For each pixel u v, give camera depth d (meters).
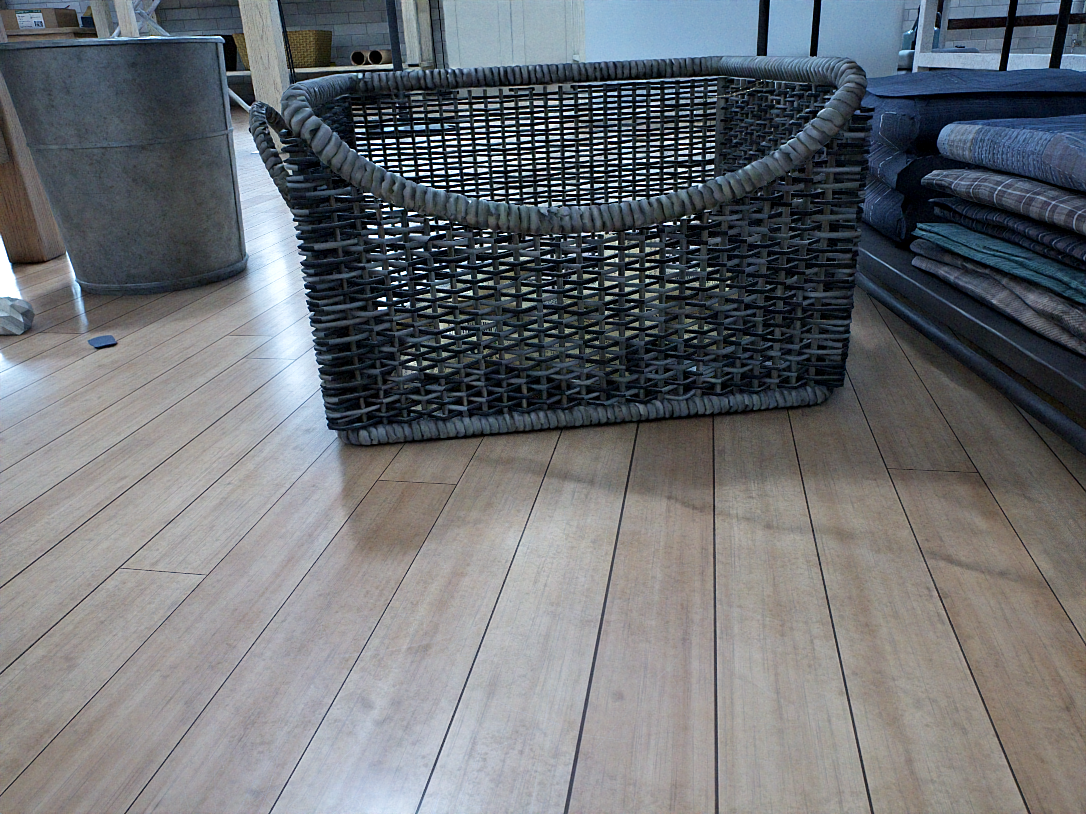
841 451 0.572
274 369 0.772
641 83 0.820
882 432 0.596
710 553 0.465
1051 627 0.396
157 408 0.696
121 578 0.467
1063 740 0.333
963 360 0.582
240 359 0.802
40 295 1.064
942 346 0.613
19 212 1.216
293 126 0.518
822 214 0.631
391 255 0.557
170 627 0.424
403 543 0.488
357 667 0.390
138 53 0.936
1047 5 5.264
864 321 0.828
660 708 0.358
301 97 0.528
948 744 0.333
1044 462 0.545
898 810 0.306
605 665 0.384
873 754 0.330
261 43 2.431
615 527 0.494
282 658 0.398
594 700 0.364
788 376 0.634
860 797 0.312
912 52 3.256
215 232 1.070
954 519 0.486
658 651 0.392
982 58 1.828
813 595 0.426
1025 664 0.373
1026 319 0.560
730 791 0.317
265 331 0.881
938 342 0.618
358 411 0.595
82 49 0.912
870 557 0.455
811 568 0.448
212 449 0.617
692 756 0.333
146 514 0.532
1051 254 0.546
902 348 0.753
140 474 0.585
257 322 0.913
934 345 0.757
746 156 0.774
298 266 1.152
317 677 0.385
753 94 0.745
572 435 0.614
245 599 0.443
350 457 0.595
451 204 0.543
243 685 0.382
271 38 2.426
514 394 0.610
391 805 0.318
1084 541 0.460
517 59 4.969
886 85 0.854
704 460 0.568
